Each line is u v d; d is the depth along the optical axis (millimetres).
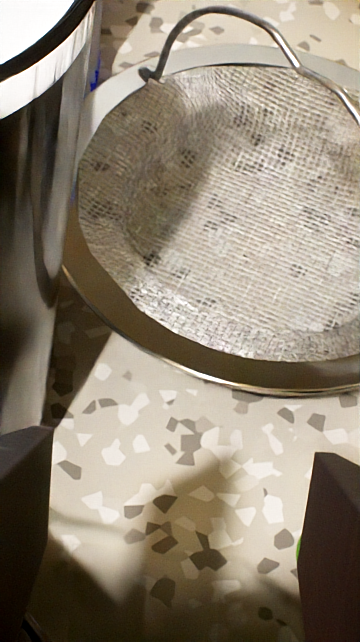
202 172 349
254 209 345
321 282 333
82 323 318
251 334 321
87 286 296
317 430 307
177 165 347
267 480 297
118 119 330
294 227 341
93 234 307
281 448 303
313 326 324
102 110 329
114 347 315
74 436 299
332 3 399
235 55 346
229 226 339
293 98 343
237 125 363
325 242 341
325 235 341
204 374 285
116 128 328
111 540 284
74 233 304
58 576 277
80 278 297
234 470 298
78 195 312
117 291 296
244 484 296
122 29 382
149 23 384
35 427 96
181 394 309
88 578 278
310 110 342
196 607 276
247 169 353
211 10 298
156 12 388
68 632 270
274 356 291
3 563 85
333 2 400
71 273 297
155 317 321
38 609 272
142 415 304
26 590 94
